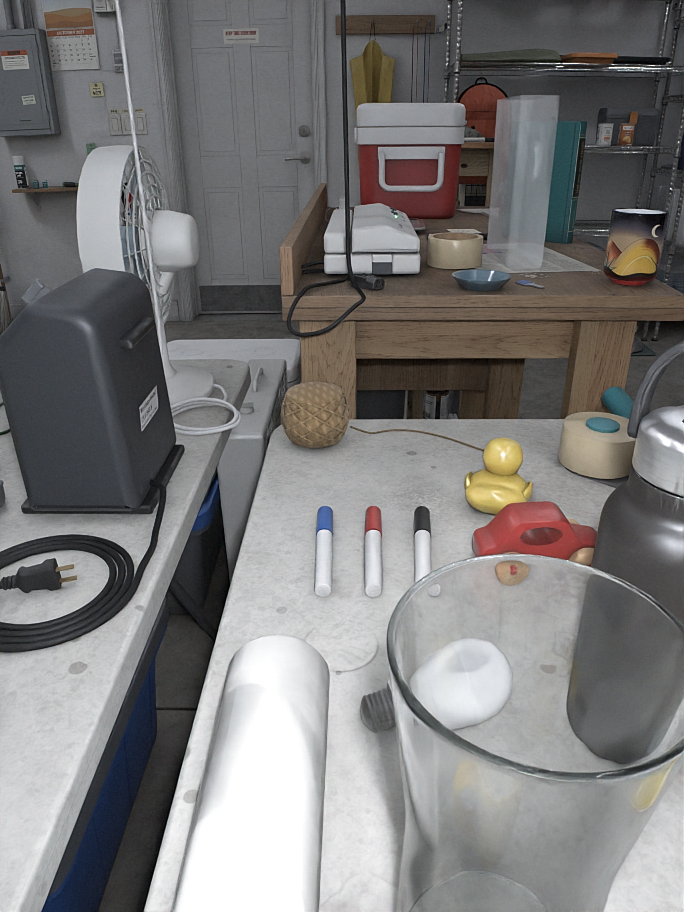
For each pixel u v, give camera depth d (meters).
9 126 3.684
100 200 0.830
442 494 0.762
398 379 1.789
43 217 4.003
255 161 3.949
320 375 1.071
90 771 0.471
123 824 1.152
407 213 1.738
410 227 1.136
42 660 0.528
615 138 3.512
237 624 0.567
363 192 1.734
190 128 3.869
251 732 0.378
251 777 0.350
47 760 0.442
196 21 3.617
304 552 0.662
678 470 0.338
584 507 0.733
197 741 0.457
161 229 0.916
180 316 4.276
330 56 3.590
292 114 3.831
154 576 0.630
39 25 3.530
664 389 3.105
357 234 1.038
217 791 0.349
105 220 0.830
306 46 3.666
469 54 3.271
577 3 3.446
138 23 3.525
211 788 0.355
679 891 0.358
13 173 3.887
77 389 0.644
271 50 3.680
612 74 3.598
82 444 0.672
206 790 0.358
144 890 1.070
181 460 0.846
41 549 0.660
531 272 1.105
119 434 0.673
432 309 0.969
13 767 0.437
